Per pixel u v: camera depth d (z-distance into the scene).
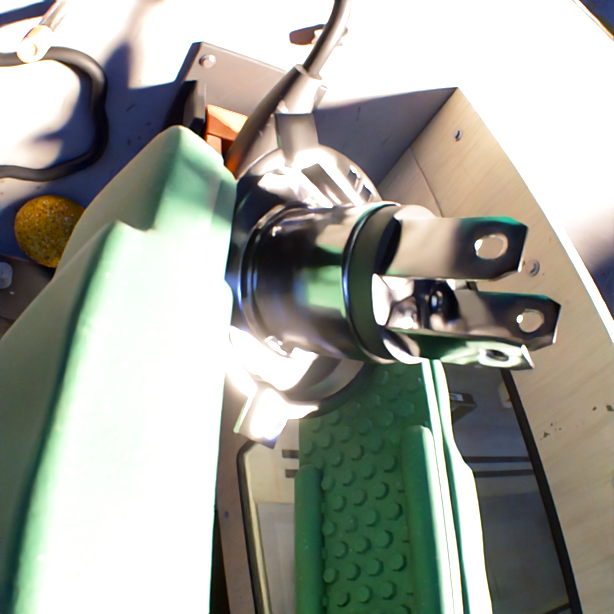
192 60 0.311
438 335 0.058
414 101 0.371
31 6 0.246
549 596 0.798
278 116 0.071
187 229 0.051
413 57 0.337
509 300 0.069
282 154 0.072
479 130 0.335
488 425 0.975
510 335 0.066
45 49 0.214
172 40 0.298
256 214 0.076
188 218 0.052
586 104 0.382
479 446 0.938
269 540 0.624
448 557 0.067
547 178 0.450
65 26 0.267
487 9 0.304
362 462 0.086
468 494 0.079
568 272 0.259
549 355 0.262
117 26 0.279
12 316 0.390
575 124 0.401
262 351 0.079
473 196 0.334
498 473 0.916
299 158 0.076
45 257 0.393
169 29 0.290
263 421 0.075
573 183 0.459
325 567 0.079
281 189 0.079
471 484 0.083
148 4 0.271
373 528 0.078
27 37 0.203
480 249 0.322
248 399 0.071
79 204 0.398
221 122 0.313
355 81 0.350
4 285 0.394
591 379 0.236
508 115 0.389
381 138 0.398
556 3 0.298
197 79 0.322
